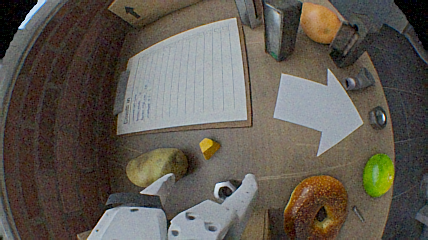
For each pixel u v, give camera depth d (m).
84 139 0.278
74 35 0.172
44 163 0.156
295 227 0.134
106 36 0.292
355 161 0.132
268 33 0.129
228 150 0.194
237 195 0.086
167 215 0.212
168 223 0.056
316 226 0.130
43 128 0.155
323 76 0.148
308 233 0.129
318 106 0.152
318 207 0.128
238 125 0.187
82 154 0.269
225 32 0.194
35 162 0.131
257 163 0.181
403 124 0.447
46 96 0.152
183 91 0.216
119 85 0.268
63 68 0.181
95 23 0.226
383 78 0.524
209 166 0.203
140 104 0.251
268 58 0.176
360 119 0.128
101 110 0.332
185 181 0.216
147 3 0.195
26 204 0.080
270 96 0.176
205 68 0.204
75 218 0.210
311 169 0.156
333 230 0.120
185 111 0.213
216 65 0.198
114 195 0.073
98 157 0.319
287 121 0.168
